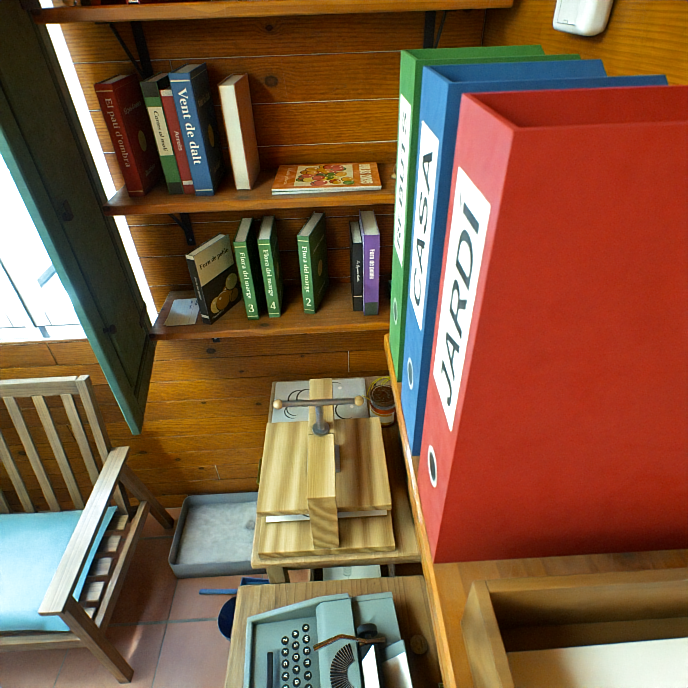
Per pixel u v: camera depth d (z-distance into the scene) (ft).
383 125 3.596
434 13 3.155
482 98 0.729
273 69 3.330
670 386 0.814
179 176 3.248
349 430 3.968
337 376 5.201
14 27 2.515
